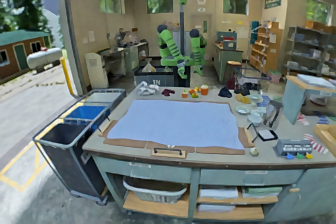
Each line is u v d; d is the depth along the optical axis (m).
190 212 1.057
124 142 0.827
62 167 1.020
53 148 0.906
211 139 0.832
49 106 3.284
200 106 1.156
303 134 0.829
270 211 0.960
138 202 1.223
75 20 3.000
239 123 0.968
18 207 1.123
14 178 1.436
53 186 1.437
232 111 1.102
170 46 1.395
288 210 0.907
